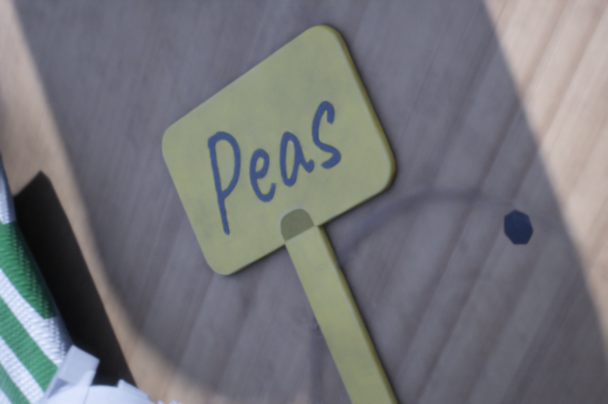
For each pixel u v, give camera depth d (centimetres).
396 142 29.6
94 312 37.5
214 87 32.9
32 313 35.6
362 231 30.7
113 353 37.3
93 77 35.7
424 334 30.1
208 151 33.1
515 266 28.2
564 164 27.0
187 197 33.9
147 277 35.8
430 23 28.5
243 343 33.9
